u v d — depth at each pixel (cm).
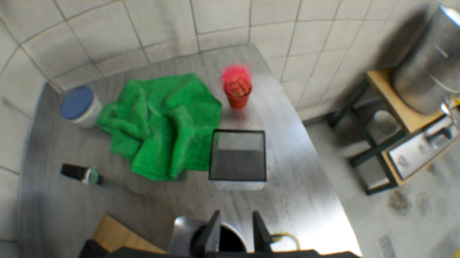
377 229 93.2
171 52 51.7
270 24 53.2
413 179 108.9
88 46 39.8
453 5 57.1
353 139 127.6
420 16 62.2
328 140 127.3
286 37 59.2
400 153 89.3
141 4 36.8
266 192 30.6
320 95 101.1
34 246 19.5
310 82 86.9
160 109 38.4
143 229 26.6
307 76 82.0
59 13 29.3
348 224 27.2
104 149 34.0
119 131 30.1
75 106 32.7
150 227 26.9
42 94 34.8
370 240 89.9
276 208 29.2
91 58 43.1
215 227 10.8
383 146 87.2
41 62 36.2
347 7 52.9
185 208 29.0
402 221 93.7
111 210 27.8
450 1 54.3
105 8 33.9
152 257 5.7
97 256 21.7
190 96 39.8
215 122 37.0
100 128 36.5
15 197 21.9
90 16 33.8
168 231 26.8
